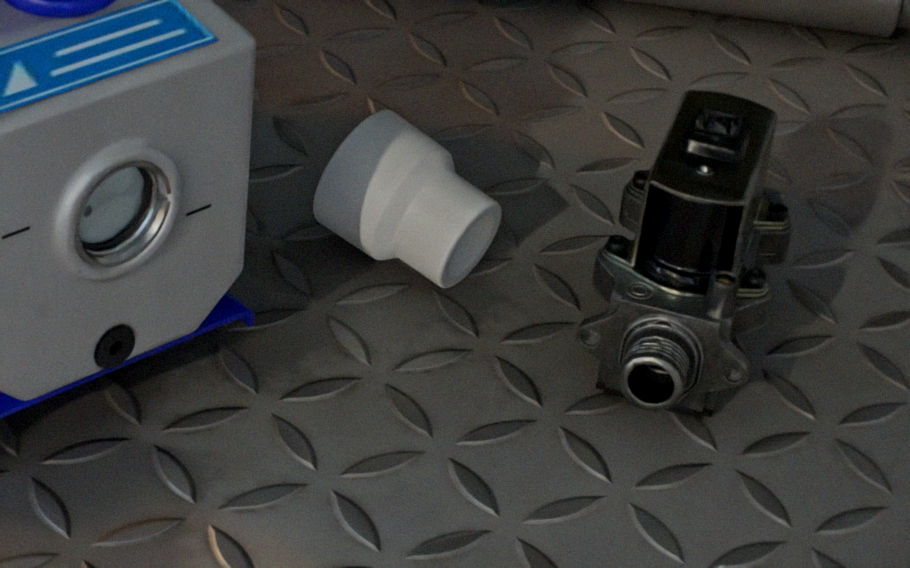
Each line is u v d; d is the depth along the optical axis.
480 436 0.710
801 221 0.824
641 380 0.710
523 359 0.743
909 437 0.727
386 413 0.715
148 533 0.661
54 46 0.615
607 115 0.872
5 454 0.684
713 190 0.695
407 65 0.889
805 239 0.815
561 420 0.719
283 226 0.793
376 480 0.689
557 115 0.869
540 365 0.741
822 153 0.864
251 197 0.806
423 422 0.713
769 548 0.678
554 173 0.835
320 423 0.708
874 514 0.695
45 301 0.647
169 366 0.725
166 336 0.689
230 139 0.663
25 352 0.652
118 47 0.625
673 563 0.670
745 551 0.676
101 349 0.672
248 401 0.714
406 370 0.733
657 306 0.705
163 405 0.709
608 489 0.694
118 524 0.663
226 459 0.691
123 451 0.690
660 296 0.709
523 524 0.678
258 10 0.915
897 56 0.934
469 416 0.717
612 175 0.838
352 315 0.754
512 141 0.851
